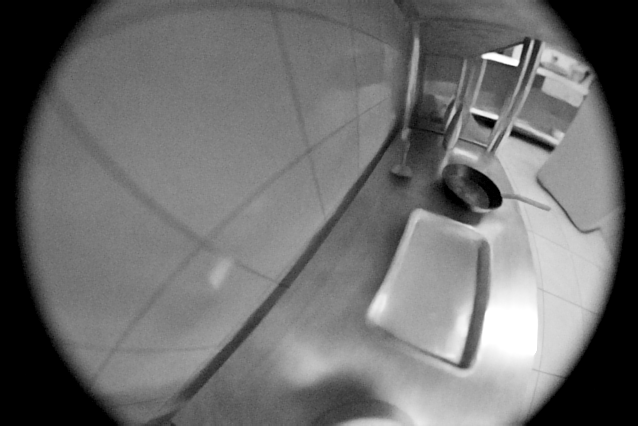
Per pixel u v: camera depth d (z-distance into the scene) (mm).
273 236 230
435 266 235
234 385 134
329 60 174
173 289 108
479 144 512
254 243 199
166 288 101
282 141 176
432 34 459
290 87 149
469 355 104
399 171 414
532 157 607
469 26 238
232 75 95
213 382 132
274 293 298
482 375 77
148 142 66
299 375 151
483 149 469
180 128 82
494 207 254
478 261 209
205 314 151
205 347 158
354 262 282
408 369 130
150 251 85
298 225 280
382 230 320
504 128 339
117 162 51
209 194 124
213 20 56
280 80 134
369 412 83
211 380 134
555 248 215
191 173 103
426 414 69
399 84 556
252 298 235
